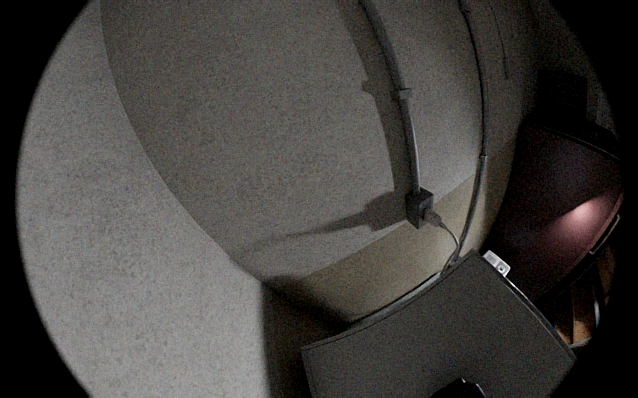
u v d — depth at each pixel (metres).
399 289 0.592
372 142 0.249
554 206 0.262
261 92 0.176
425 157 0.293
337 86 0.195
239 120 0.185
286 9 0.122
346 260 0.372
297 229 0.290
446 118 0.262
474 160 0.353
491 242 0.798
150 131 0.144
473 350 0.116
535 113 0.338
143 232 0.119
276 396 0.129
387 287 0.534
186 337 0.101
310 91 0.191
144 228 0.123
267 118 0.194
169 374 0.050
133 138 0.129
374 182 0.287
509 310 0.121
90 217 0.053
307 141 0.223
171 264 0.143
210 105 0.163
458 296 0.210
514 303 0.122
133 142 0.129
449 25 0.153
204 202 0.220
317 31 0.149
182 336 0.097
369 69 0.191
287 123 0.204
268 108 0.188
